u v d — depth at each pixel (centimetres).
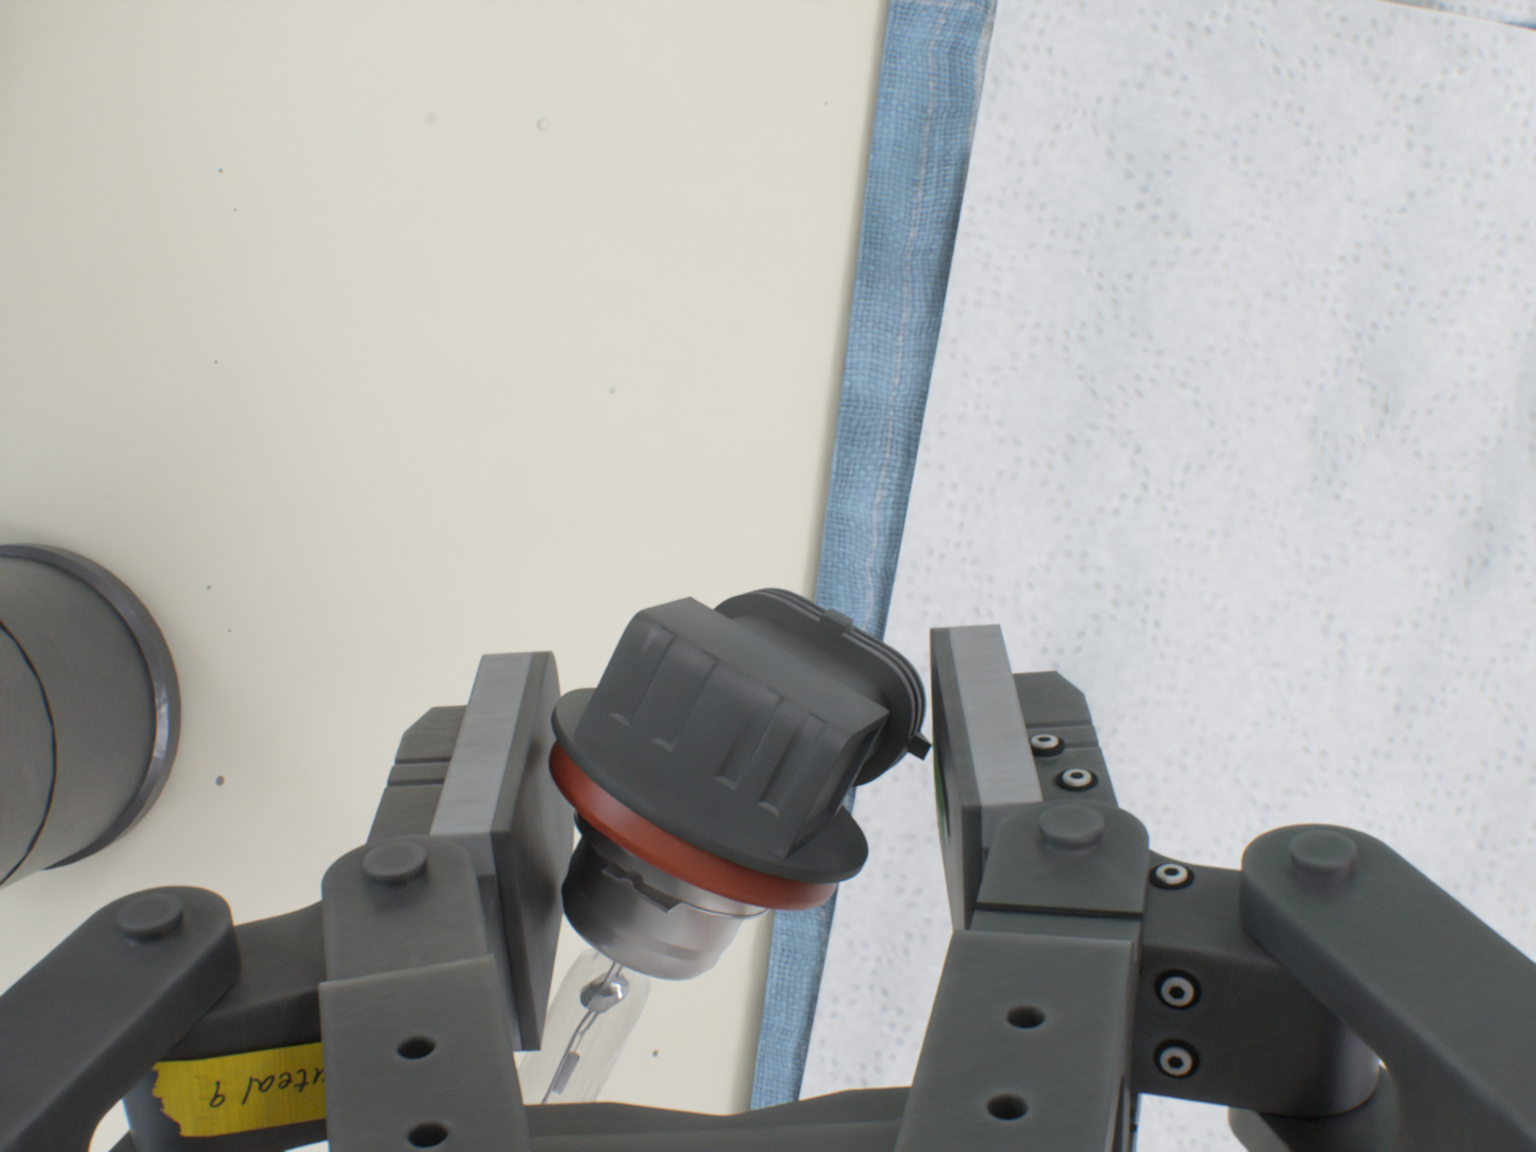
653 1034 28.7
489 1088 12.2
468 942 14.6
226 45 28.1
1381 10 25.6
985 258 26.9
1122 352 26.8
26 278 28.7
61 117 28.4
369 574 28.5
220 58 28.1
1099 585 27.1
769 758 17.3
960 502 27.2
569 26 27.6
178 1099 15.0
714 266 27.7
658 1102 28.7
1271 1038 14.8
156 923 14.9
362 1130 11.9
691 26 27.5
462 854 15.8
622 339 27.9
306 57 28.0
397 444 28.3
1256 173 26.4
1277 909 14.3
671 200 27.7
